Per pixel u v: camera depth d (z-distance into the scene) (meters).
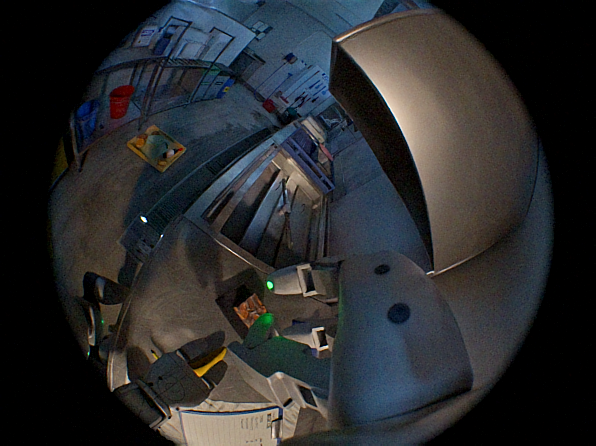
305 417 0.225
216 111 1.839
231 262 0.387
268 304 0.413
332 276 0.090
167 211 1.028
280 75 2.898
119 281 0.445
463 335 0.181
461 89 0.063
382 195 0.794
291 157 0.970
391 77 0.098
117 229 0.538
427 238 0.446
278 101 3.479
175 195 1.040
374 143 0.784
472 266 0.284
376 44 0.072
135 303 0.151
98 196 0.405
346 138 2.144
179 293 0.245
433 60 0.056
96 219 0.377
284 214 0.817
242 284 0.365
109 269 0.402
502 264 0.170
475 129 0.089
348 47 0.084
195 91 1.190
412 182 0.652
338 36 0.075
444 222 0.217
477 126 0.084
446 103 0.090
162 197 0.931
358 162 1.361
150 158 0.877
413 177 0.663
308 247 0.857
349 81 0.558
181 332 0.202
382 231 0.654
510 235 0.166
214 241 0.373
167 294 0.221
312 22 1.536
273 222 0.726
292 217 0.865
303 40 2.040
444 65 0.052
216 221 0.401
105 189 0.470
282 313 0.432
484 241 0.218
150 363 0.101
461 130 0.103
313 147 1.454
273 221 0.729
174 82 1.015
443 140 0.127
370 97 0.597
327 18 1.196
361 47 0.080
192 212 0.351
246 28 0.884
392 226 0.626
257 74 2.880
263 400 0.213
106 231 0.449
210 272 0.328
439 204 0.195
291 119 3.564
